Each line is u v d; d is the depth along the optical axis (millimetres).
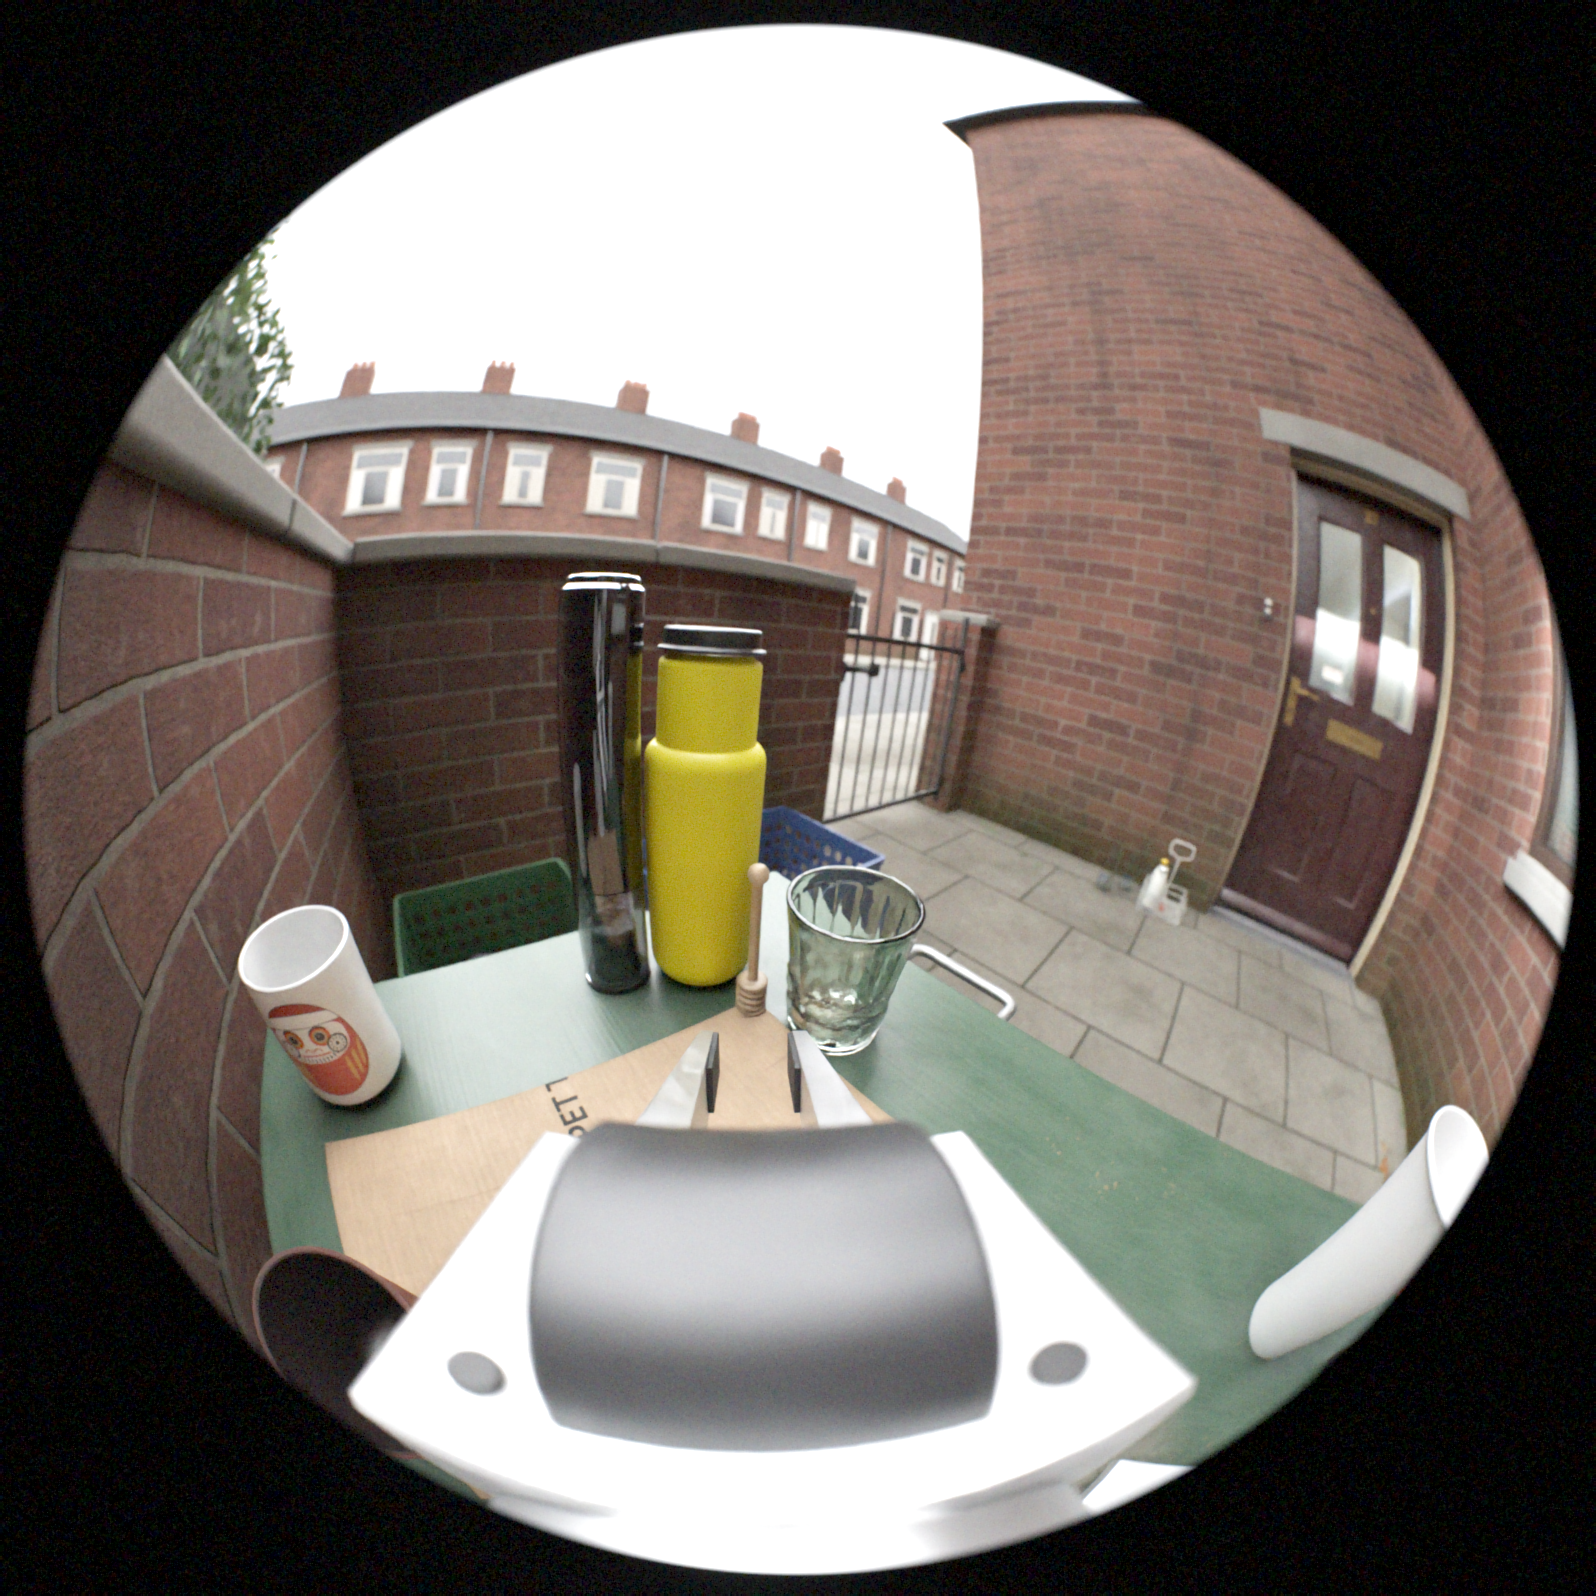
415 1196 120
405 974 575
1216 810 1470
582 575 205
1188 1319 70
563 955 322
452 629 759
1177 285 751
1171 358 1022
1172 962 1243
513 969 296
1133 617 1608
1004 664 2124
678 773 251
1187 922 1481
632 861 272
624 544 917
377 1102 160
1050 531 1786
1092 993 1123
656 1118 93
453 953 840
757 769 271
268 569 249
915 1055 274
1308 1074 661
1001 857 1935
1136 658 1640
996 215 1133
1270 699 1222
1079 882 1765
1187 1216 132
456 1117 172
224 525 133
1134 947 1332
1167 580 1452
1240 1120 620
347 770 669
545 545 805
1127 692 1701
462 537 684
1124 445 1387
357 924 562
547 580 858
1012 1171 189
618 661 224
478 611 783
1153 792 1681
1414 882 716
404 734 755
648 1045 255
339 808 583
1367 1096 470
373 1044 162
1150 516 1421
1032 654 2005
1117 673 1719
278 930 149
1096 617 1734
